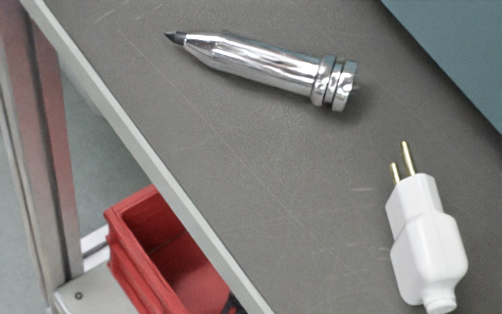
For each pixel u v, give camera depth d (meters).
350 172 0.429
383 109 0.446
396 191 0.397
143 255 0.926
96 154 1.315
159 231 1.045
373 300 0.403
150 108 0.434
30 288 1.221
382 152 0.435
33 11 0.471
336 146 0.434
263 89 0.444
